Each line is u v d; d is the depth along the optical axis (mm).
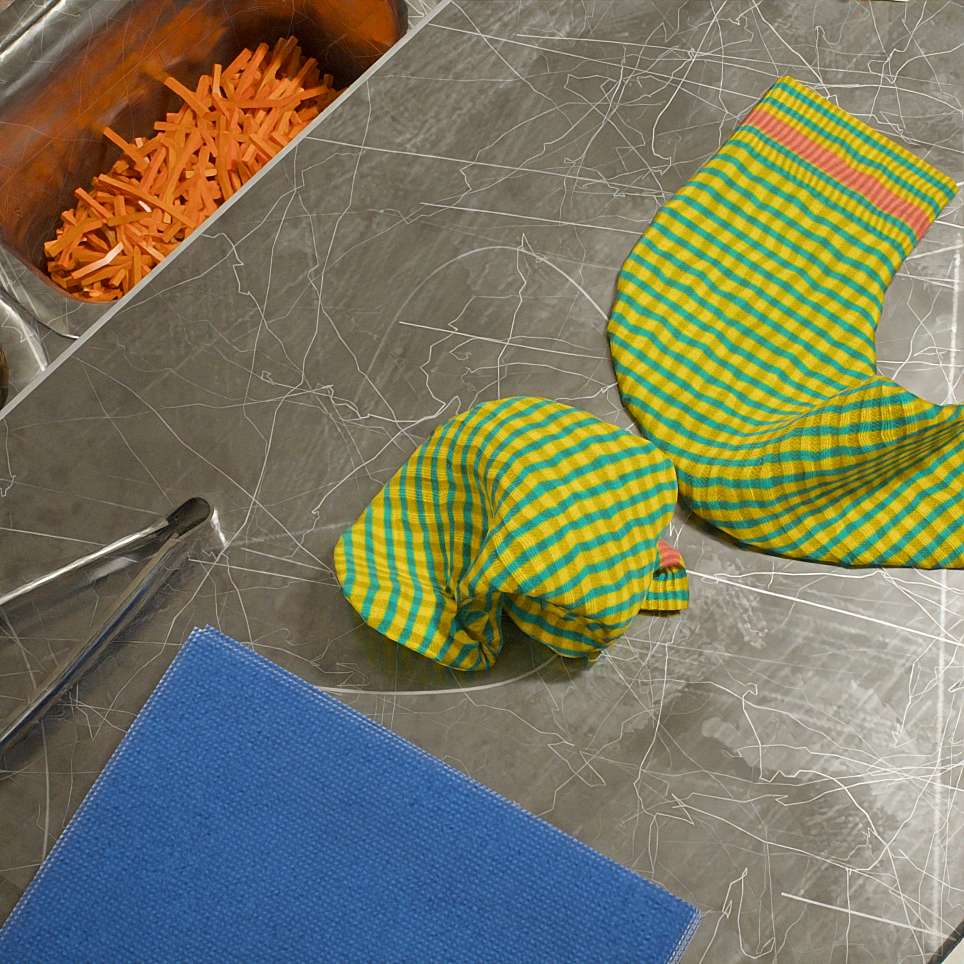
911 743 577
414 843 558
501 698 581
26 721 566
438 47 648
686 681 582
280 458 604
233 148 777
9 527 597
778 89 637
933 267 623
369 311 619
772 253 620
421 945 551
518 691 582
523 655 585
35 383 623
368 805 560
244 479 602
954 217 629
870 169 629
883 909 562
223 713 569
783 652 585
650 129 638
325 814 561
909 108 641
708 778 574
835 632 587
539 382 611
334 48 794
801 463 574
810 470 574
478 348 615
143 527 597
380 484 601
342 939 552
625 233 627
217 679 572
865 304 614
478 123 639
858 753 576
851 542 591
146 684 582
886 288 619
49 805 571
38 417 608
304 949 551
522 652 585
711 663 584
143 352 615
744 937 560
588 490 560
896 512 594
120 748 566
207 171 776
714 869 566
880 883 565
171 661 584
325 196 631
